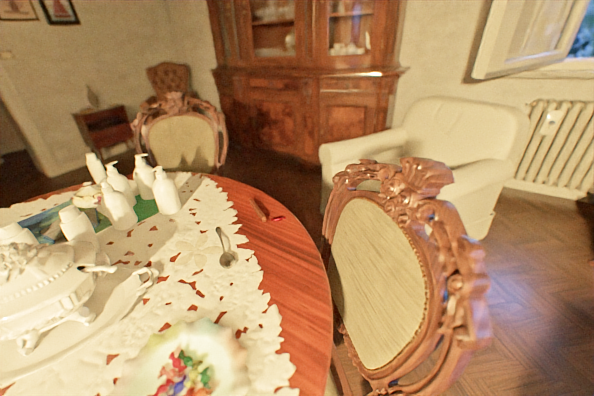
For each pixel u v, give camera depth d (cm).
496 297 145.6
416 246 53.1
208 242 82.6
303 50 244.6
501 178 151.5
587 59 183.8
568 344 123.1
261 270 71.6
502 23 142.9
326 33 226.8
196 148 158.8
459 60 219.1
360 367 66.4
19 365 53.5
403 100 257.2
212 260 75.9
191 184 116.2
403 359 53.2
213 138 158.6
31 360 54.2
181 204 102.7
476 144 163.8
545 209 207.1
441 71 229.4
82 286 55.5
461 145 171.9
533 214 203.0
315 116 260.0
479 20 202.1
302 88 254.7
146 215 97.4
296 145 291.5
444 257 44.3
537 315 135.6
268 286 66.9
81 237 75.6
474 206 163.0
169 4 379.8
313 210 228.1
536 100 197.0
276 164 311.5
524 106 208.6
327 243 90.8
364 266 65.7
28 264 51.1
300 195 250.1
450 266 43.4
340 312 77.2
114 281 70.7
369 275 63.5
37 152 309.6
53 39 297.1
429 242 51.8
